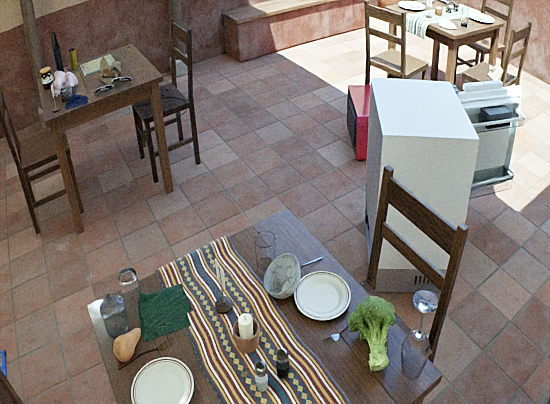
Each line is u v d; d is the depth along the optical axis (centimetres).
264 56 533.2
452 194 214.9
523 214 292.2
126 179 353.7
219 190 334.4
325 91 450.9
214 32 530.0
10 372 218.2
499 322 226.4
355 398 117.6
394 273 242.1
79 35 443.1
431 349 163.0
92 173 364.5
